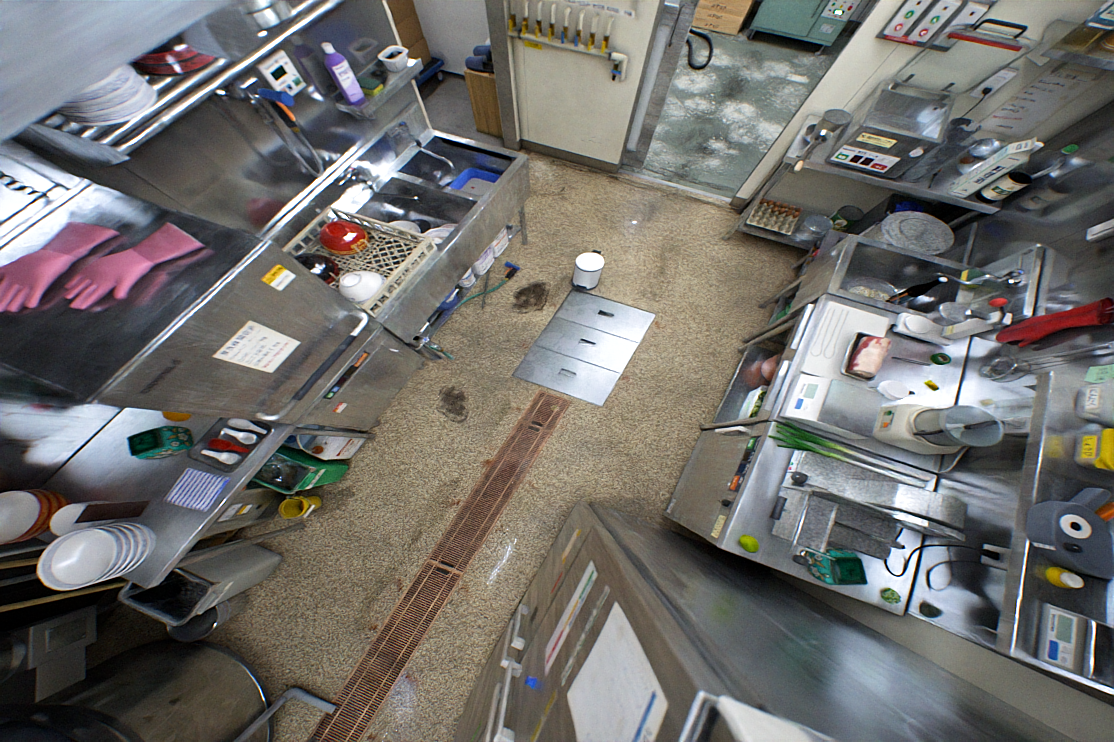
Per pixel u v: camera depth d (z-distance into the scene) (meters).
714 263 2.585
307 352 1.242
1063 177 1.561
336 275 1.579
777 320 2.020
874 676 0.622
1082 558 0.749
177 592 1.591
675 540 1.521
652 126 2.507
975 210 1.848
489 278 2.523
